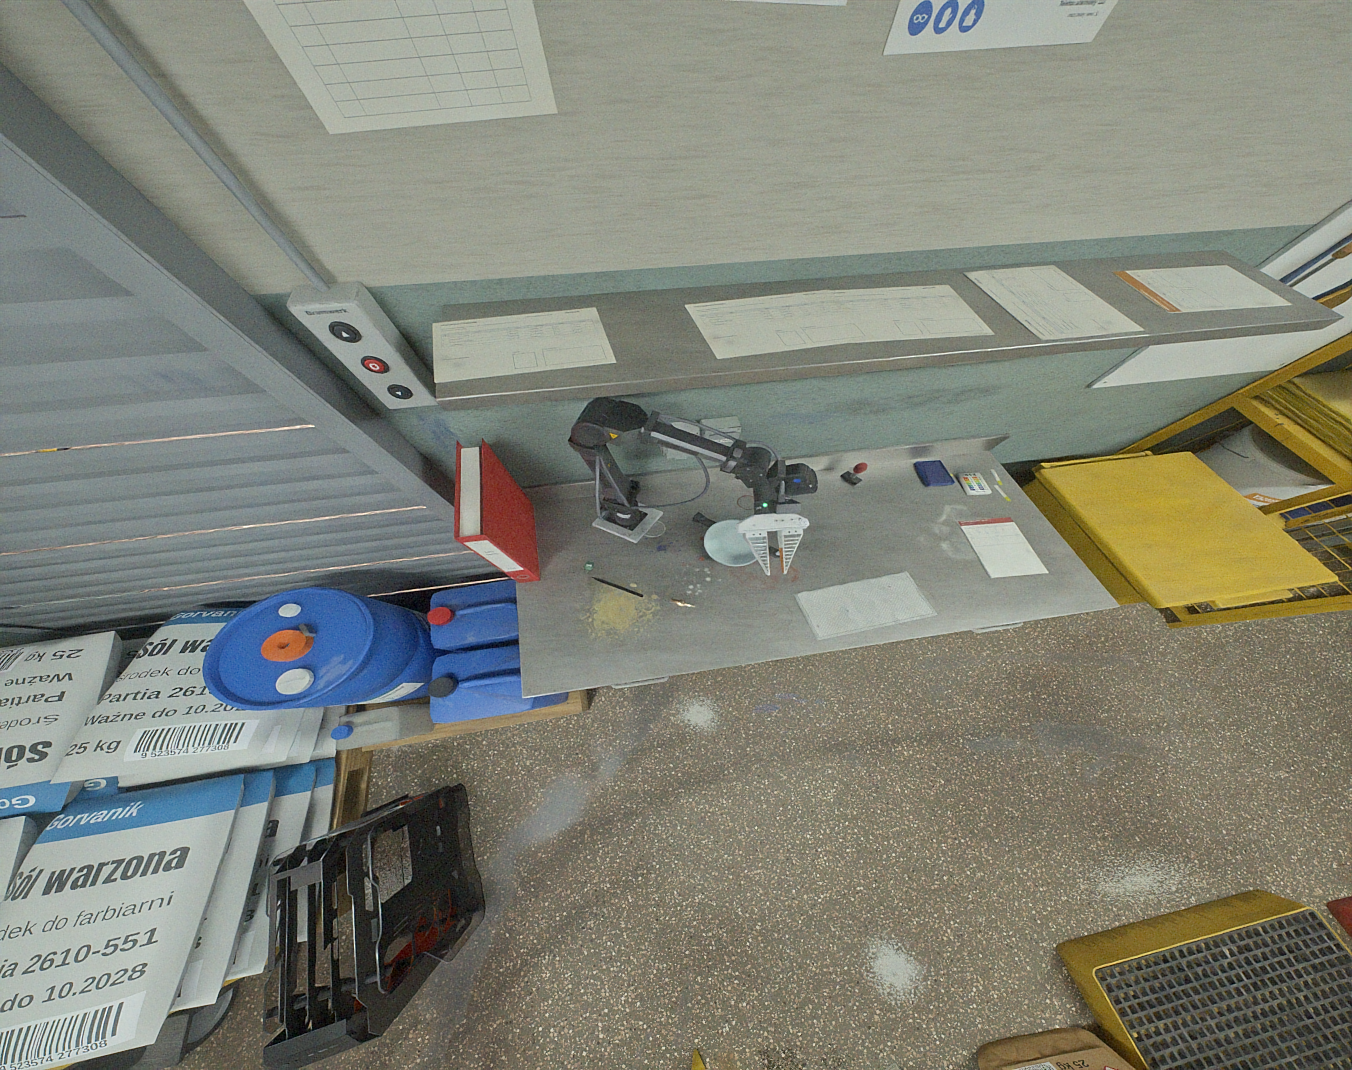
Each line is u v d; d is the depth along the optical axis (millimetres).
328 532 991
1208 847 1395
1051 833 1410
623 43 337
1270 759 1534
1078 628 1785
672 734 1553
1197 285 568
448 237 454
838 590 942
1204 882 1348
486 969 1224
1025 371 852
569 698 1484
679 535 1015
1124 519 1020
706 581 953
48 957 797
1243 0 367
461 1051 1141
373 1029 851
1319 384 995
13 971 786
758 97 381
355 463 757
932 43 363
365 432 645
